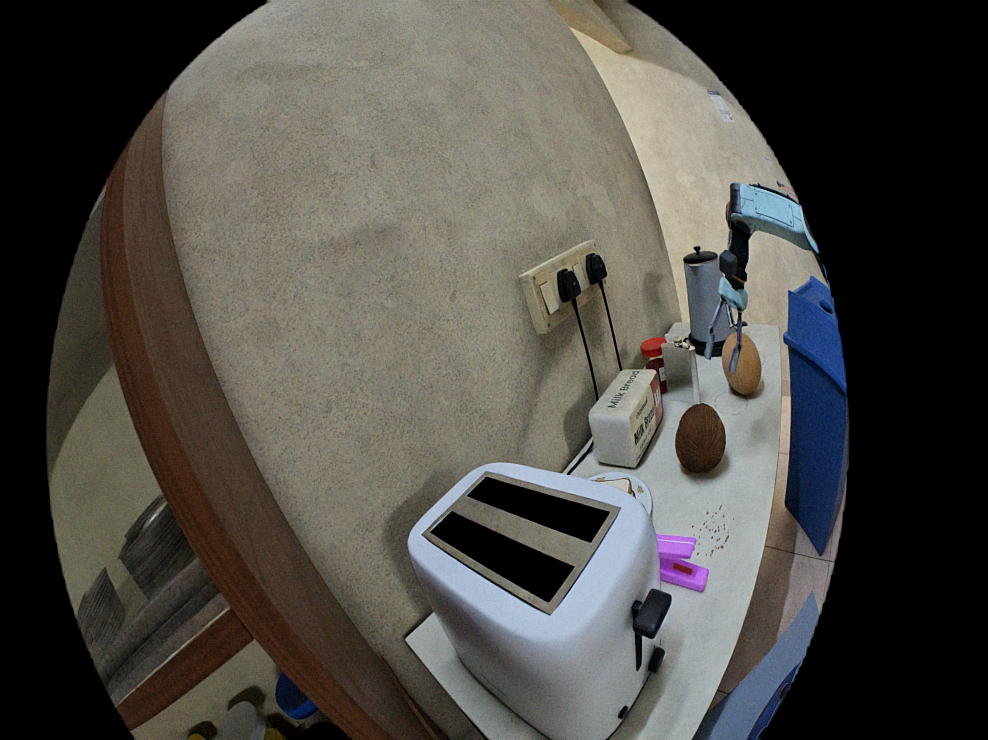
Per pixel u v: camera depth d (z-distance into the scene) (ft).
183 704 0.997
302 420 1.381
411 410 1.651
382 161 1.427
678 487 1.582
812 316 1.649
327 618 0.854
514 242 1.903
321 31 1.057
